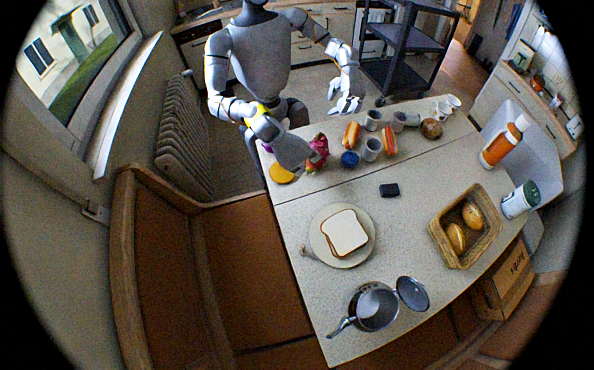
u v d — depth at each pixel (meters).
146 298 0.396
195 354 0.435
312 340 0.600
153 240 0.542
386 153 0.652
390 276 0.468
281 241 0.828
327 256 0.505
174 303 0.495
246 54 0.536
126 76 0.727
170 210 0.711
